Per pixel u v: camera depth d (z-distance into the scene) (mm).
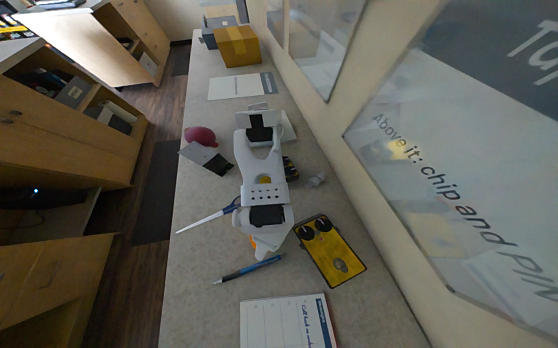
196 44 810
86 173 975
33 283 668
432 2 103
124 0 1872
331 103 275
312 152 384
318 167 359
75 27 1430
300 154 382
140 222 1116
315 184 316
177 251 275
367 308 223
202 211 313
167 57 2696
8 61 773
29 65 1054
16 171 762
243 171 163
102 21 1747
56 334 740
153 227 1093
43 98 879
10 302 605
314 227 252
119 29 1839
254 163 166
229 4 1525
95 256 898
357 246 267
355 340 207
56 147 872
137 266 974
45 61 1049
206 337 214
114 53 1680
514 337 113
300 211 305
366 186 244
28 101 816
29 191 847
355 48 181
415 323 213
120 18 1750
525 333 106
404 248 200
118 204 1212
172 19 2585
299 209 307
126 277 944
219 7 1533
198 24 2711
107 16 1716
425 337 206
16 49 833
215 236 286
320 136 375
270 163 166
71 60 2695
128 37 1927
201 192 337
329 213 300
